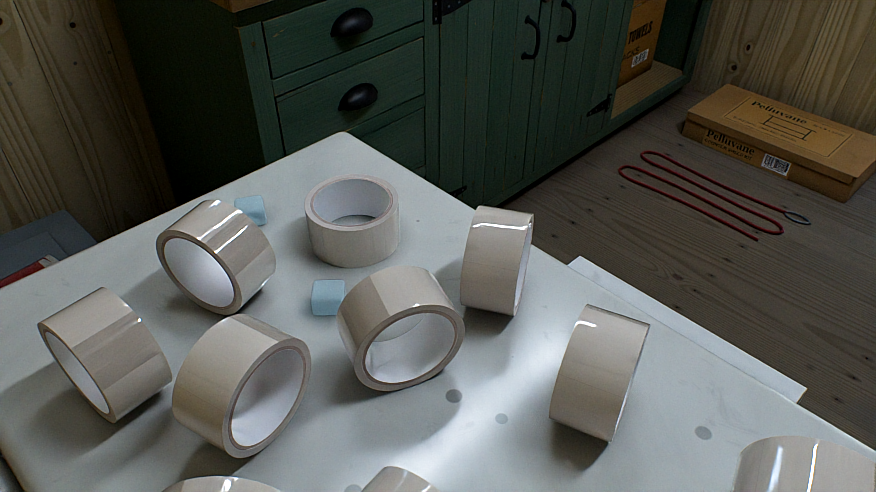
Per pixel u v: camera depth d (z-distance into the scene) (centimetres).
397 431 54.6
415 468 52.2
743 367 62.1
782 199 218.4
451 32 154.2
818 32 230.2
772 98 250.9
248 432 53.0
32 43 145.4
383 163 82.7
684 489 51.1
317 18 126.7
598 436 51.0
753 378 59.1
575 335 50.0
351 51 136.1
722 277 191.6
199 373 48.2
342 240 66.5
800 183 223.6
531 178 211.0
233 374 47.5
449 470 52.1
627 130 249.0
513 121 189.0
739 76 255.8
